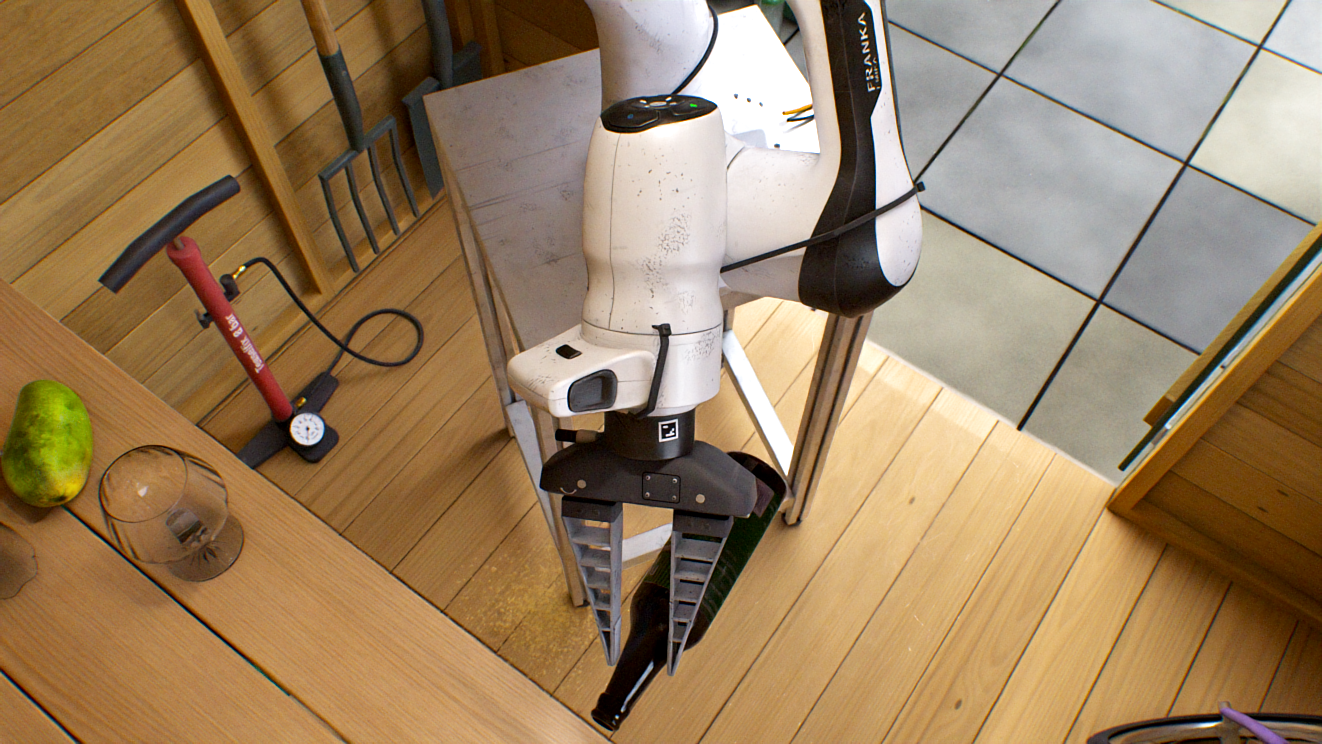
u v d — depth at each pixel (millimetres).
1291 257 1695
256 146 1749
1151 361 2103
